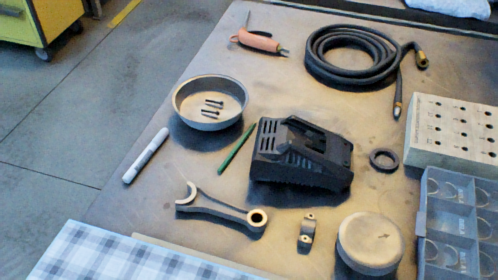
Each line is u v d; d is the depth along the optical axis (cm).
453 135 76.3
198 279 60.1
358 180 74.9
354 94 91.2
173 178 75.1
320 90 92.1
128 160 78.0
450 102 82.5
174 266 61.4
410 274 62.8
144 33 270.2
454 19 110.1
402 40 105.6
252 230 67.4
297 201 71.8
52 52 244.4
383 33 101.3
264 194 72.8
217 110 85.4
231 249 65.5
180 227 68.2
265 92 91.5
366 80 91.0
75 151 200.0
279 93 91.3
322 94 91.1
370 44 101.0
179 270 61.0
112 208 70.7
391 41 98.9
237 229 68.0
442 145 74.6
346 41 104.0
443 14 110.4
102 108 220.9
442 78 95.1
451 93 91.5
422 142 75.1
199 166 77.1
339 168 70.6
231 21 111.5
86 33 270.0
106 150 200.5
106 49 257.8
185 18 282.9
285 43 104.5
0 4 222.6
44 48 241.2
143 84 234.7
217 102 85.7
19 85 233.7
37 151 199.9
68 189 184.6
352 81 91.1
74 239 64.4
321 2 118.1
